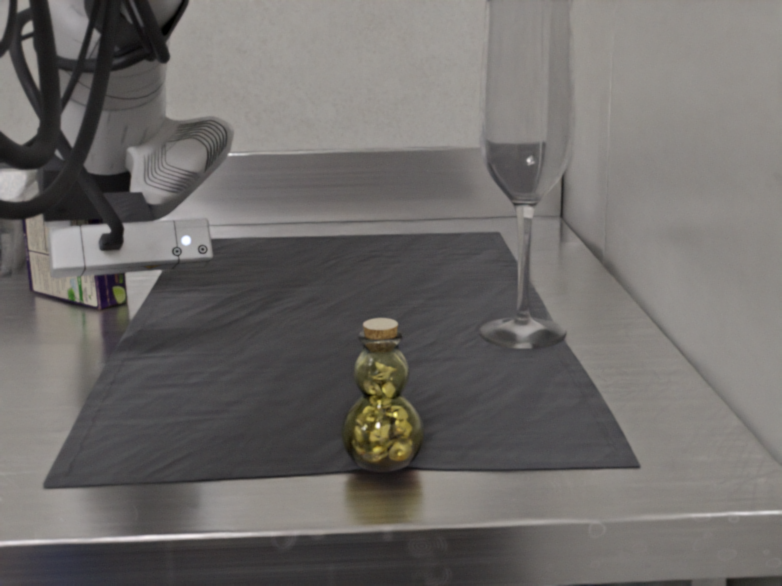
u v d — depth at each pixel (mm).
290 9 977
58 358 674
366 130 1013
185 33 978
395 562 470
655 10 715
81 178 543
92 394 613
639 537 473
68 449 543
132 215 611
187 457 532
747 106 558
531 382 620
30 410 594
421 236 959
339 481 506
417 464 520
